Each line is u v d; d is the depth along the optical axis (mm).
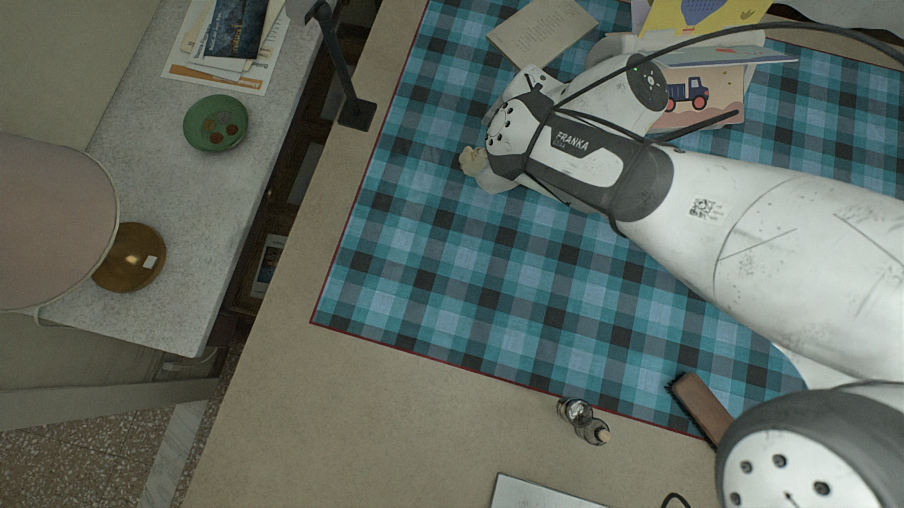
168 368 1179
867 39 277
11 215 473
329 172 813
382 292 759
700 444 710
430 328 746
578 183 371
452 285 765
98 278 740
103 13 788
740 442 214
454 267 772
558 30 885
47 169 515
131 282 739
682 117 740
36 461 1426
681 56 664
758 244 265
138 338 732
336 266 769
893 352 214
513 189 811
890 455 168
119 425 1457
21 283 516
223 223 784
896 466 165
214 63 855
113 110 834
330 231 785
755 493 196
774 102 867
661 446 708
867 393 210
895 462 166
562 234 791
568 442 707
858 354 225
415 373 728
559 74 873
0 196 462
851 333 224
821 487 174
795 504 181
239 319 929
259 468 688
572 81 537
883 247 220
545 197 808
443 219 794
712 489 694
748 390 731
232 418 706
